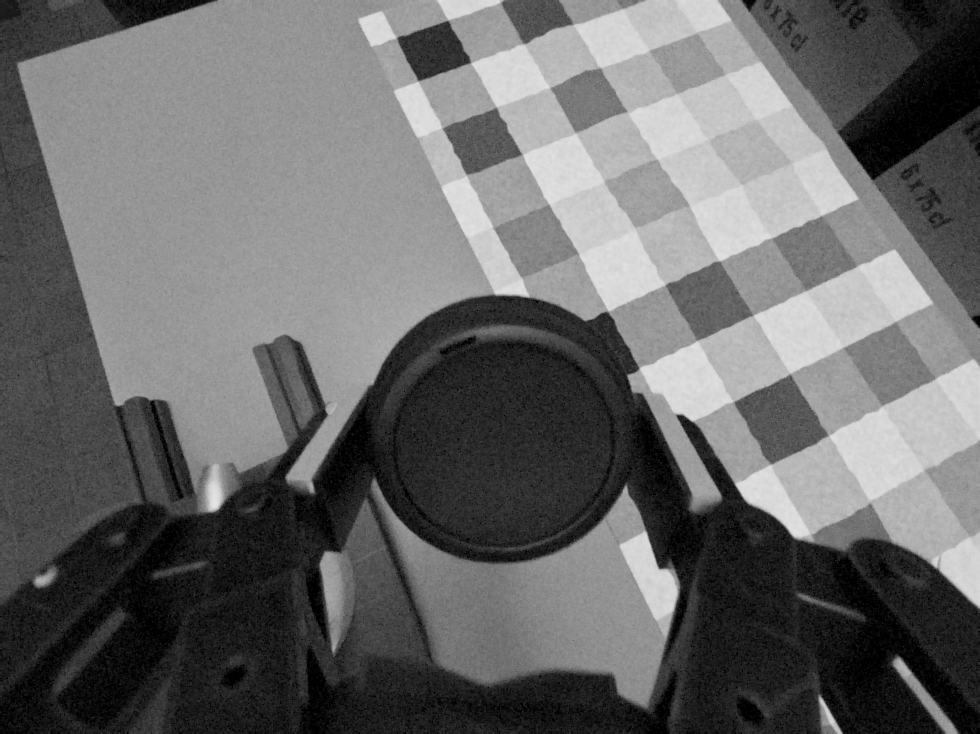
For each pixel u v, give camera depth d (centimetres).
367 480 10.0
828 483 33.4
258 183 38.6
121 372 34.5
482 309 8.6
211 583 5.6
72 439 102.2
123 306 35.7
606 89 41.2
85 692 6.1
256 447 33.6
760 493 33.6
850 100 58.7
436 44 42.1
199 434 33.7
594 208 38.6
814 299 37.3
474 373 8.1
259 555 5.9
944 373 36.2
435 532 8.9
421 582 31.8
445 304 36.6
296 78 41.1
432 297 36.7
